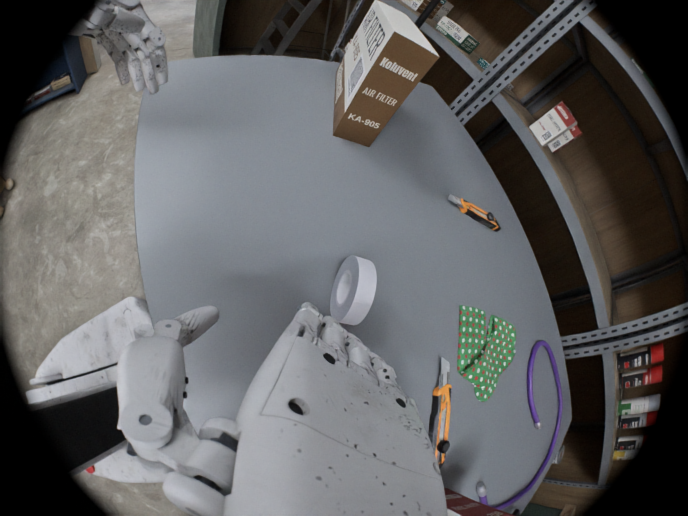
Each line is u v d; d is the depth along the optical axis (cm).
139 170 22.2
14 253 41.4
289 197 29.9
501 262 46.0
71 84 66.4
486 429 30.2
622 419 35.6
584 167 64.8
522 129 54.2
